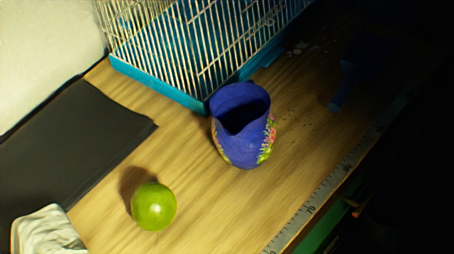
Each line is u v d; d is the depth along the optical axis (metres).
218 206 1.186
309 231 1.162
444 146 2.045
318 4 1.486
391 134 1.277
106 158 1.278
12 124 1.368
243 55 1.411
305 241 1.234
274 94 1.341
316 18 1.471
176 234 1.158
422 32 2.761
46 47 1.359
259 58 1.383
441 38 2.726
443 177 2.293
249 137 1.152
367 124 1.265
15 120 1.370
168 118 1.331
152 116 1.340
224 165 1.242
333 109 1.258
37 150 1.306
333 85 1.338
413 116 1.408
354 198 1.333
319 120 1.285
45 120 1.355
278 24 1.390
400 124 1.293
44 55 1.363
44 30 1.338
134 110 1.356
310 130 1.272
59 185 1.248
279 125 1.288
